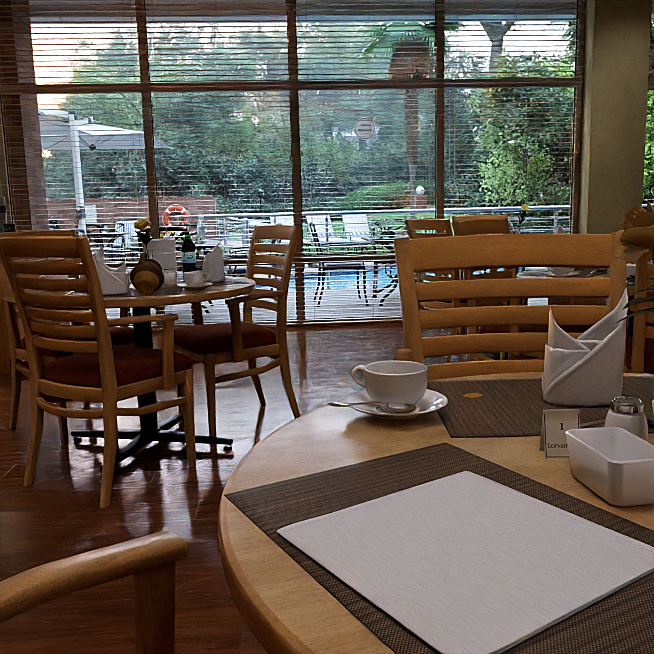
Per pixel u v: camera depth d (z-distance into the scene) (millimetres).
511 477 756
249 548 613
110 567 725
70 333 2441
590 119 5995
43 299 2444
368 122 6065
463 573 551
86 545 2163
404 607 504
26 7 6205
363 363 4653
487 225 3477
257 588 547
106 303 2497
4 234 3313
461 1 6889
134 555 747
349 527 636
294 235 3163
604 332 1063
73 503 2485
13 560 2080
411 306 1409
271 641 499
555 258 1450
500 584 534
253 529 650
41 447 3105
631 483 668
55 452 3033
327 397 3821
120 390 2475
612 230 6159
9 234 3340
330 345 5312
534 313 1447
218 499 2488
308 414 1014
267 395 3896
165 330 2585
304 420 986
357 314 6879
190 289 2735
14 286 2548
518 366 1446
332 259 6202
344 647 471
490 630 476
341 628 492
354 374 1028
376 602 515
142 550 758
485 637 468
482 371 1442
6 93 5793
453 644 461
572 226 6321
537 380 1175
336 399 3776
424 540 607
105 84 5822
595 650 459
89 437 3229
